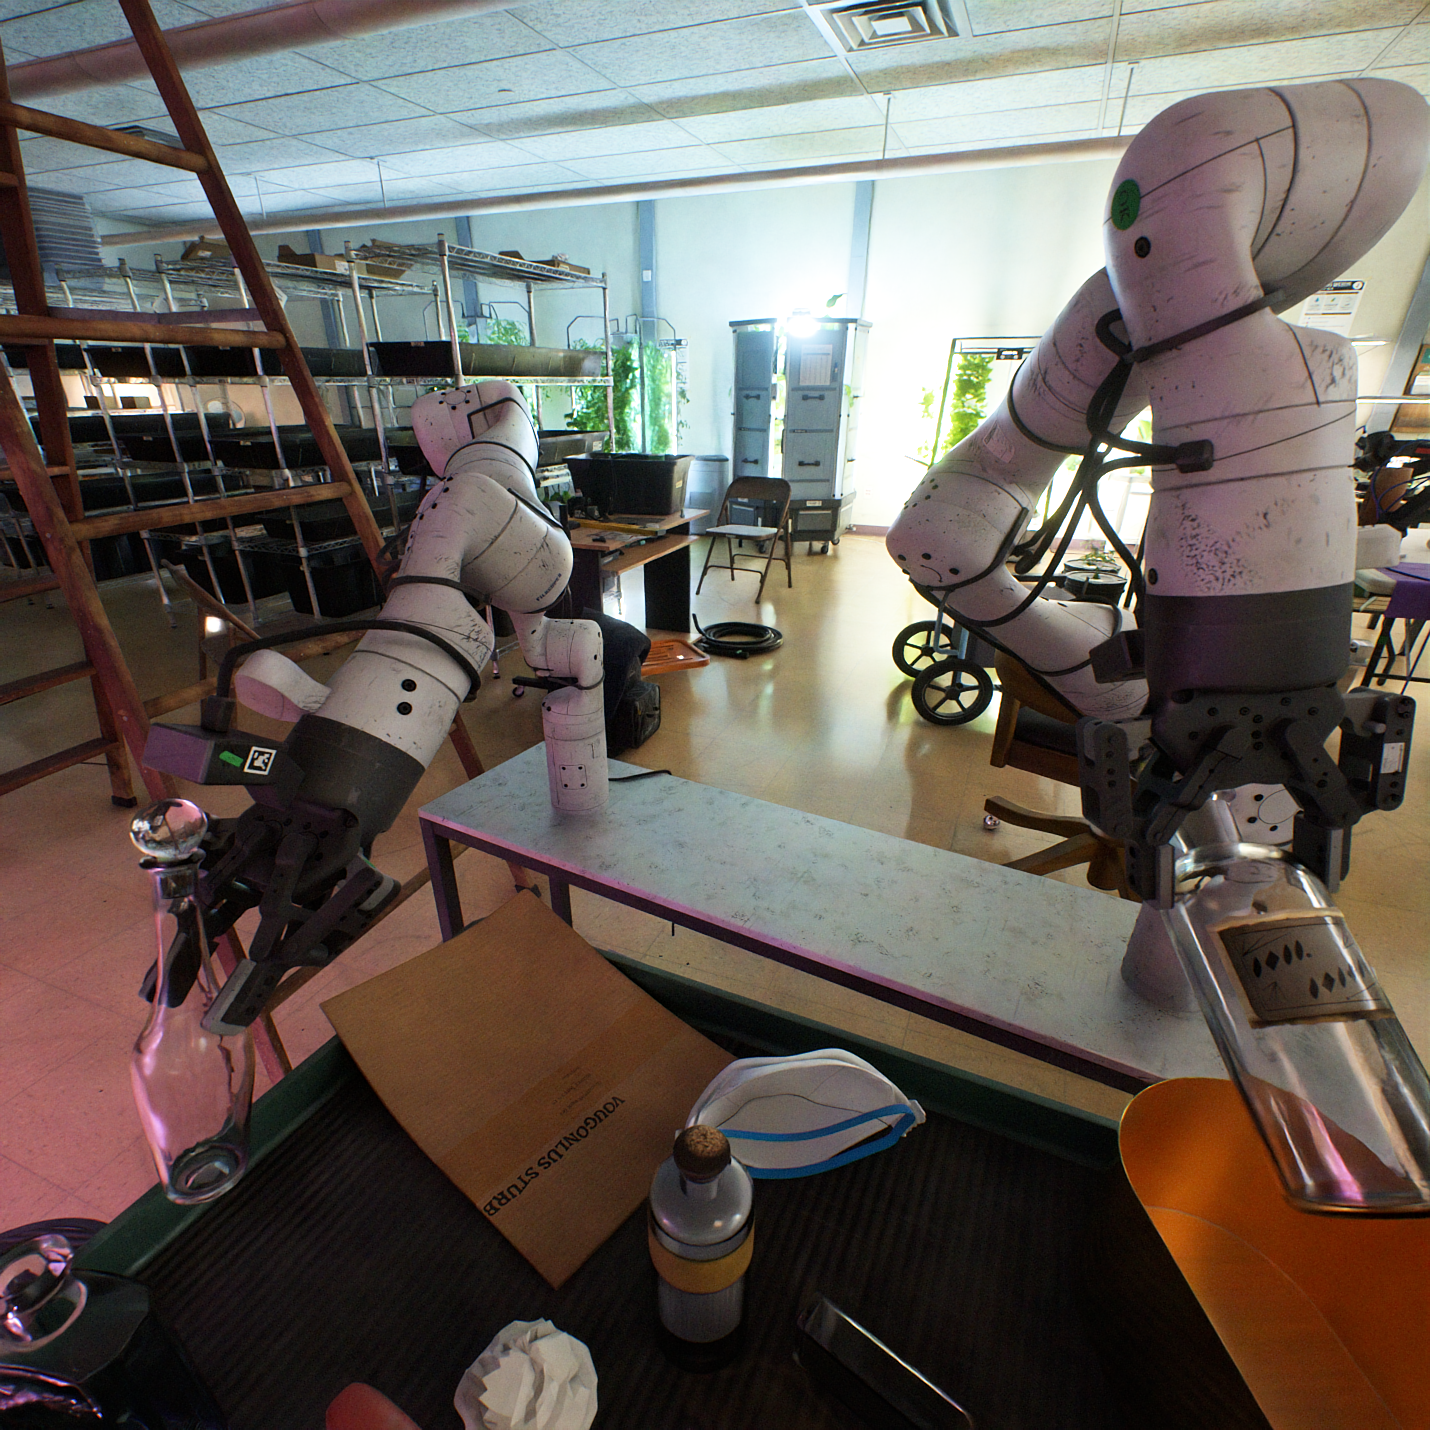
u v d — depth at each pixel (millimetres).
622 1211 517
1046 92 4341
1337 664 320
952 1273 485
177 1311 465
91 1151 1384
